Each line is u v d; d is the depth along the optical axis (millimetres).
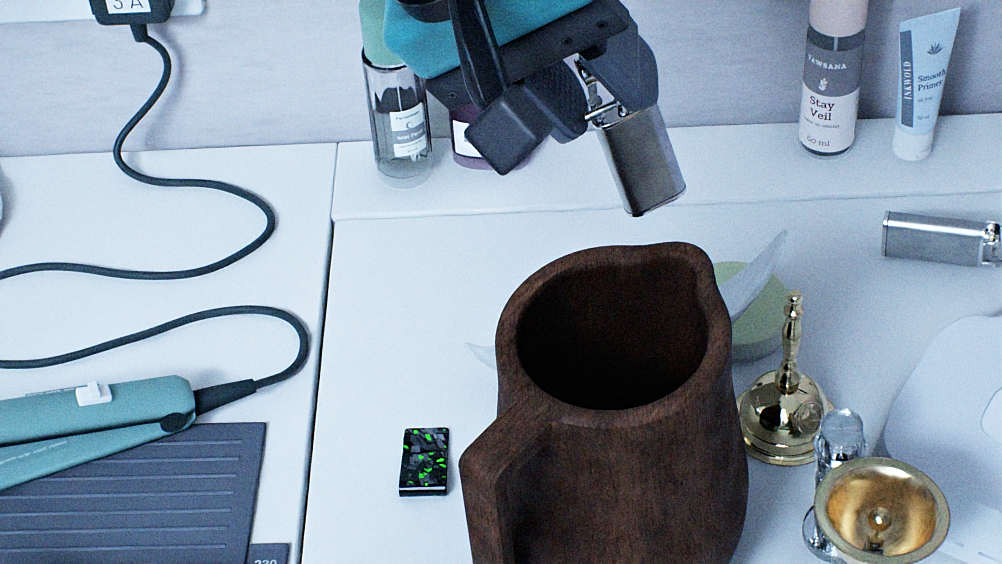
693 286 812
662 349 855
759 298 1018
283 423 994
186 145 1198
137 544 933
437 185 1131
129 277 1083
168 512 947
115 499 956
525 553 815
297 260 1089
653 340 852
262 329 1048
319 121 1183
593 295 833
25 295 1081
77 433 950
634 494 781
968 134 1136
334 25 1128
